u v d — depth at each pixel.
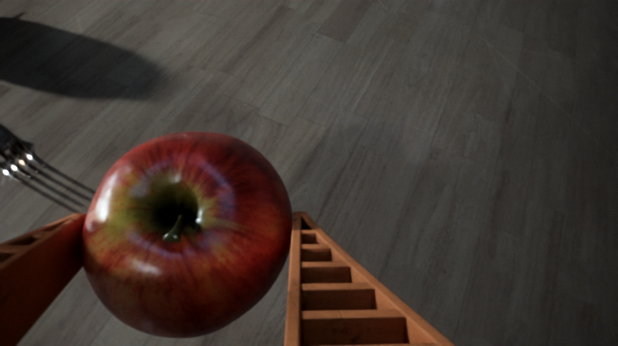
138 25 0.473
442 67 0.478
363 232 0.347
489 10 0.558
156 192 0.137
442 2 0.557
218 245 0.130
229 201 0.134
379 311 0.087
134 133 0.384
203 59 0.449
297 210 0.354
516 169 0.402
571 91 0.478
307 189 0.367
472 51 0.501
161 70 0.434
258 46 0.469
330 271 0.109
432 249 0.344
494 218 0.367
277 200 0.145
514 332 0.310
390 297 0.092
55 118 0.386
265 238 0.137
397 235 0.349
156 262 0.125
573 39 0.541
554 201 0.384
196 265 0.127
